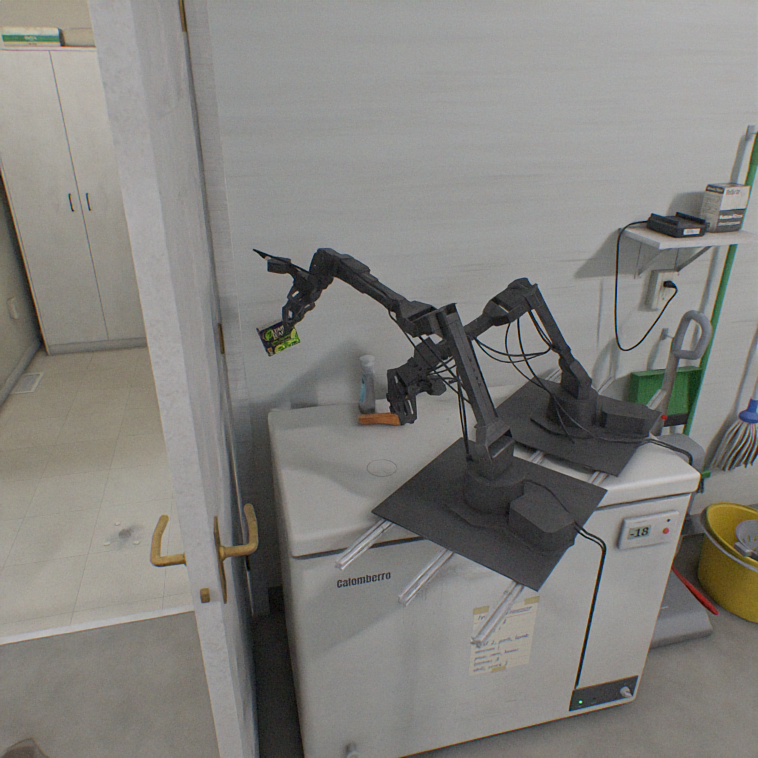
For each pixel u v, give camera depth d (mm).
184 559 974
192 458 841
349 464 1528
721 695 1911
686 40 1686
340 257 1373
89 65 3568
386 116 1585
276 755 1738
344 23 1472
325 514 1353
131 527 2612
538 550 1201
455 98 1606
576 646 1675
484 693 1667
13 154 3666
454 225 1754
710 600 2258
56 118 3640
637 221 1888
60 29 3594
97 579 2342
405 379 1463
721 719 1840
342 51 1497
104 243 3996
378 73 1537
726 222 1806
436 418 1735
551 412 1649
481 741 1776
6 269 3890
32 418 3439
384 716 1608
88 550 2485
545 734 1796
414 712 1631
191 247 1114
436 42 1538
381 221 1699
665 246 1716
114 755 1736
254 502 1976
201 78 1439
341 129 1572
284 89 1502
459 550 1213
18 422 3399
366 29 1489
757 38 1731
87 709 1862
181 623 2155
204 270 1437
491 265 1835
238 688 1165
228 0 1397
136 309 4224
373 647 1487
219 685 1036
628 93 1710
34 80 3536
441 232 1753
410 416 1548
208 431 1099
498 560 1188
